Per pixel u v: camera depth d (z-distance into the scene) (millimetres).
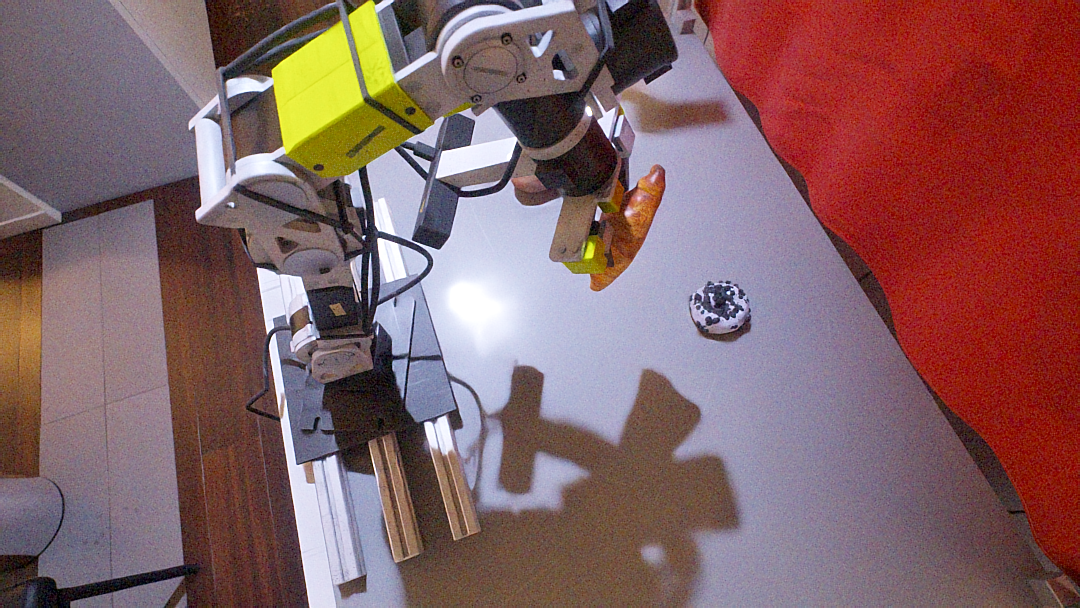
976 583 603
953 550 616
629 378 700
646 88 898
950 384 662
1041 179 503
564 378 700
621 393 692
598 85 301
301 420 636
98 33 1266
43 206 1625
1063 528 584
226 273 1604
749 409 682
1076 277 484
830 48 675
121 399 1456
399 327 682
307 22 291
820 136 758
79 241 1652
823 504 637
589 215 388
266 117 299
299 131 280
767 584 604
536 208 805
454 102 291
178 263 1619
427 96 282
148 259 1625
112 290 1585
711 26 940
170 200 1710
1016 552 615
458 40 246
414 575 610
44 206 1629
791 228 788
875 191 688
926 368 686
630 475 651
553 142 352
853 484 646
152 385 1469
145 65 1371
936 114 573
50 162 1521
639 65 315
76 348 1514
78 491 1360
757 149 846
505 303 743
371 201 388
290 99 290
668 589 602
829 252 772
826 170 761
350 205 375
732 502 638
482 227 792
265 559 1295
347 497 632
